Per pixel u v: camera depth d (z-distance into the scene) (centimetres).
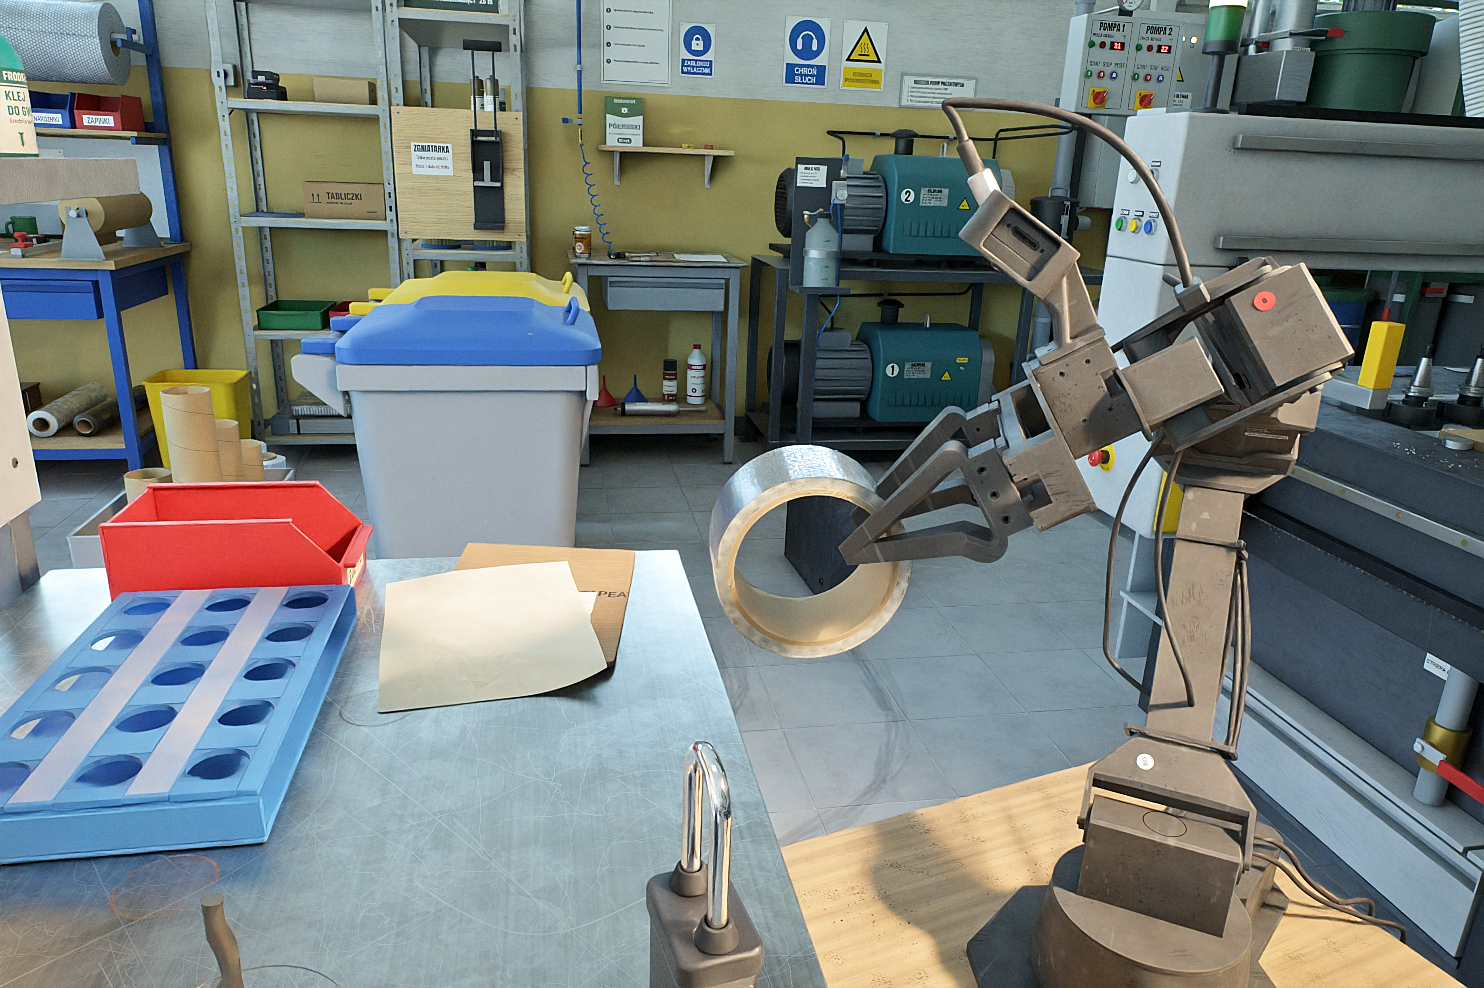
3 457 74.7
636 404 427.4
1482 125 187.9
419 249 346.1
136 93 392.7
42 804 48.4
